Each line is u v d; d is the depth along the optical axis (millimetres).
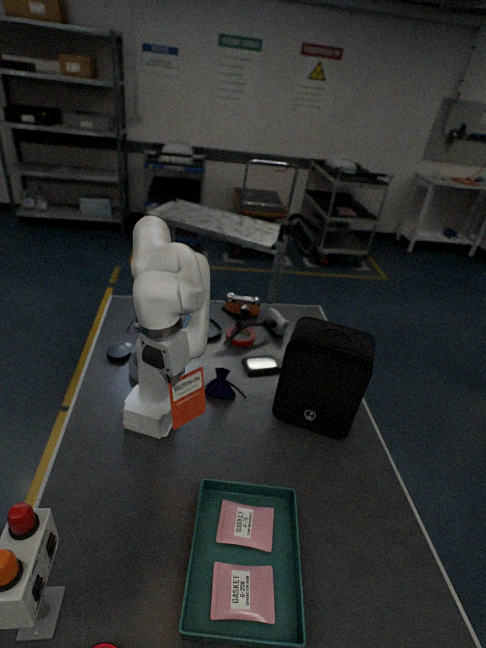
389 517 927
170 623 708
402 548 868
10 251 3620
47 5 3152
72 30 3300
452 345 3125
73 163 4183
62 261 3570
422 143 4361
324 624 732
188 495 919
